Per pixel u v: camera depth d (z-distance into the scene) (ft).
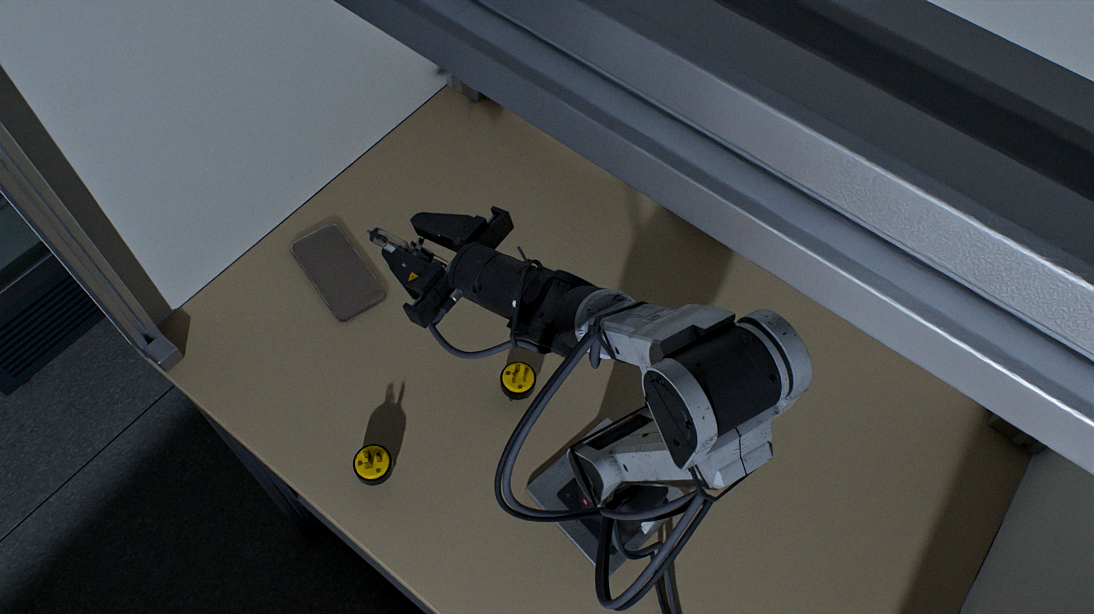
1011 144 0.324
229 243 3.302
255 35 2.775
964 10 2.228
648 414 2.553
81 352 6.339
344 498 2.913
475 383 3.167
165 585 5.499
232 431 3.020
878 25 0.330
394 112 3.736
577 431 3.087
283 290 3.337
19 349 5.668
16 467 5.857
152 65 2.502
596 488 2.455
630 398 3.167
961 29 0.331
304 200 3.555
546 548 2.859
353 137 3.585
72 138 2.418
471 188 3.652
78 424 6.042
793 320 3.383
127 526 5.685
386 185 3.637
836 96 0.308
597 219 3.599
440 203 3.601
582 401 3.151
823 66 0.316
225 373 3.137
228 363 3.159
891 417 3.181
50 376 6.225
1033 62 0.323
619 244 3.536
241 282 3.346
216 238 3.217
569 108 0.389
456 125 3.838
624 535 2.747
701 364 1.636
